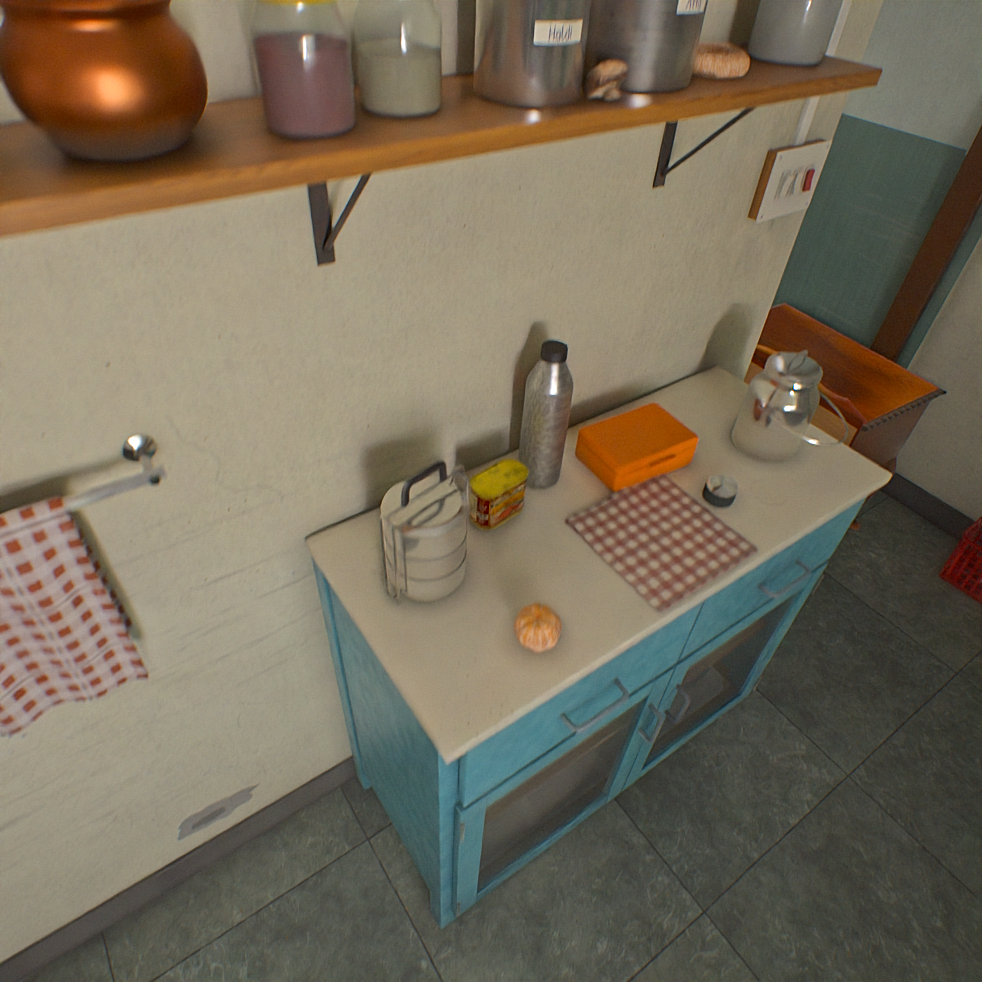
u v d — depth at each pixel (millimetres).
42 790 1099
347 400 984
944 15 1911
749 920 1513
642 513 1156
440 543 917
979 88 1906
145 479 793
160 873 1441
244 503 987
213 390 850
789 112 1169
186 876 1510
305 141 581
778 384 1192
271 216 763
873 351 2177
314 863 1558
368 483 1113
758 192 1239
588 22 677
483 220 933
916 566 2321
